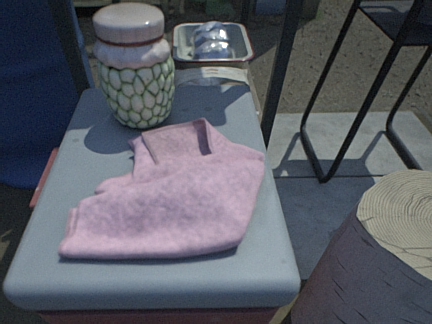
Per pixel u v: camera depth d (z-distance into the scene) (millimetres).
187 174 243
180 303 252
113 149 340
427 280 304
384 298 360
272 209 281
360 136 980
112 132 360
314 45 1429
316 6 1597
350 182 851
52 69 651
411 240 330
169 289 238
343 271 400
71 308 261
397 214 353
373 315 388
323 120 1040
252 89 667
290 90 1176
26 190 862
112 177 312
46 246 260
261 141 348
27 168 819
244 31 739
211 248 240
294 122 1035
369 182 849
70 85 706
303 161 909
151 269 244
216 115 379
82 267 246
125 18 271
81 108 395
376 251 336
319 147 949
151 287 238
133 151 324
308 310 526
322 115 1058
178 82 584
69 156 334
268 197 290
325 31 1531
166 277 239
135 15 274
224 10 1693
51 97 686
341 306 432
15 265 250
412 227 341
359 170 881
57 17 422
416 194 372
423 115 1055
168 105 345
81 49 709
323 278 453
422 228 340
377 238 332
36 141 746
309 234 742
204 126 323
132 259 250
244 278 238
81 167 322
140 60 289
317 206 797
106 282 239
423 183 384
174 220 245
